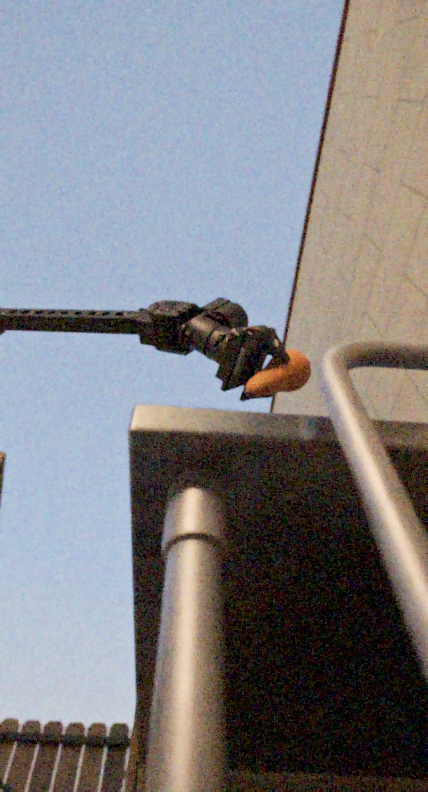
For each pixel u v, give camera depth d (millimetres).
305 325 2420
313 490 389
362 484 267
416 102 1285
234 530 419
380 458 274
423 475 377
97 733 2922
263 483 385
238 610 490
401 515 237
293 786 774
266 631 512
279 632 513
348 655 537
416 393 1176
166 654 265
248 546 431
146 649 538
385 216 1451
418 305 1196
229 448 365
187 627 272
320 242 2224
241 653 539
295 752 698
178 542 326
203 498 351
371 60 1673
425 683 572
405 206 1311
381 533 237
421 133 1242
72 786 2698
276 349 659
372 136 1612
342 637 516
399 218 1346
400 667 551
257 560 442
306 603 481
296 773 789
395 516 237
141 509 405
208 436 360
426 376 1131
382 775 744
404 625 500
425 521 408
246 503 399
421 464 370
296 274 2666
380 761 712
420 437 374
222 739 235
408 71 1350
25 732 2901
